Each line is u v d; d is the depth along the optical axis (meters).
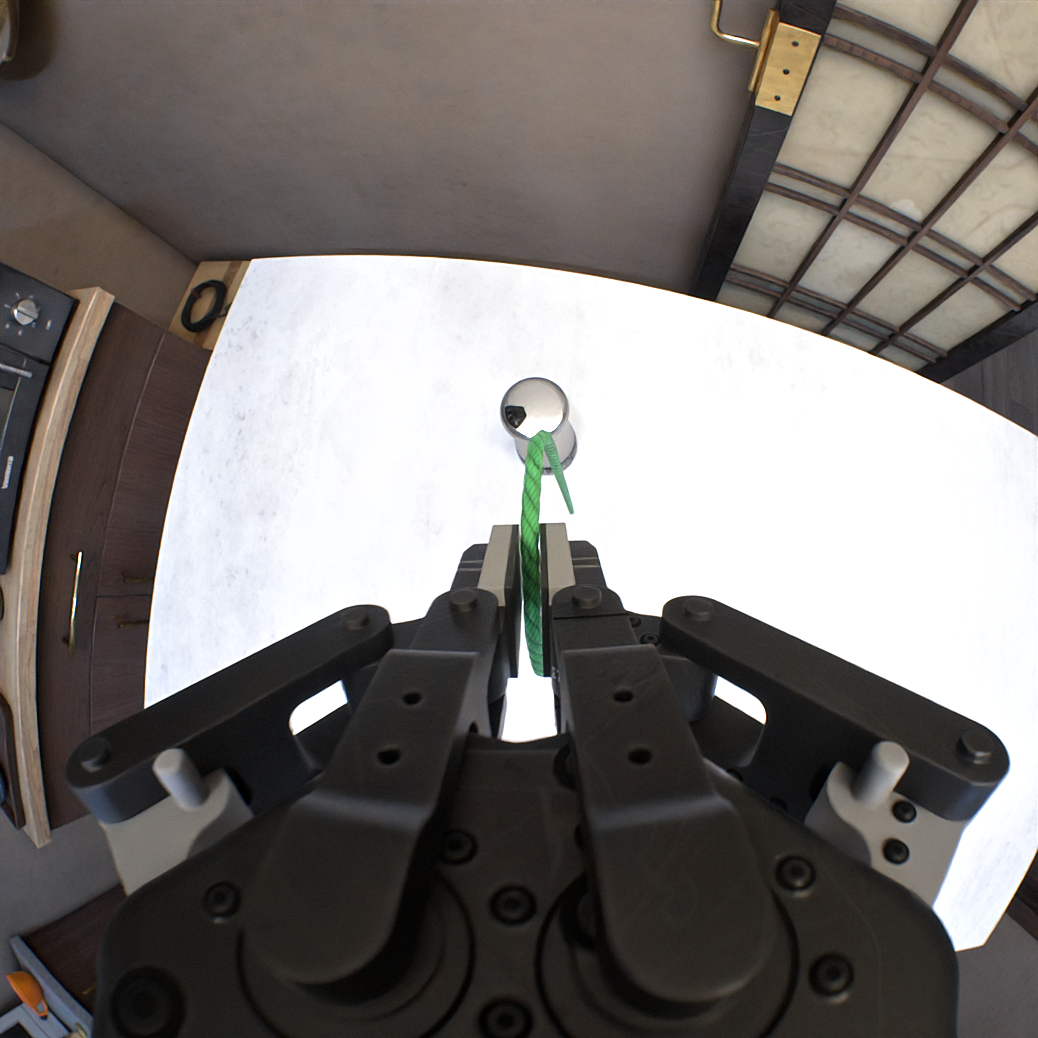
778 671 0.056
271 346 0.535
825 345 0.434
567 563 0.095
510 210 0.628
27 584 0.464
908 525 0.407
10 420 0.408
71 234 0.588
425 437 0.492
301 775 0.063
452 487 0.484
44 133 0.362
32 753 0.464
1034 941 0.406
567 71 0.341
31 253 0.513
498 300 0.492
